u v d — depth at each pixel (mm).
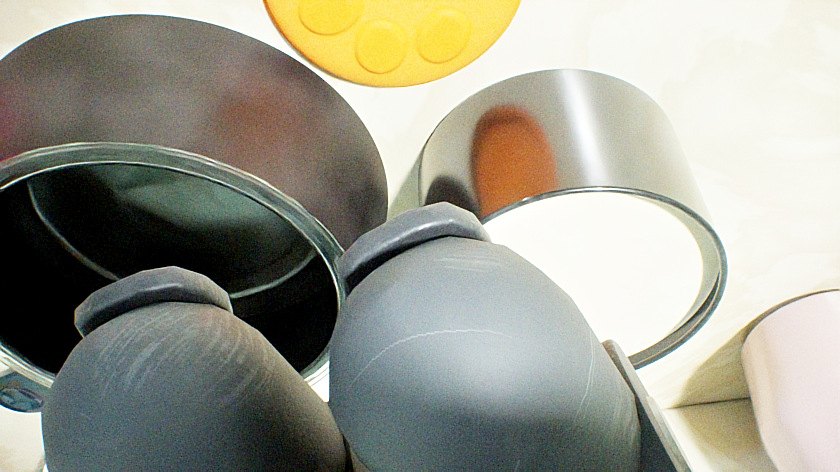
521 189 237
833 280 361
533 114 260
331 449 66
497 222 251
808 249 347
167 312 60
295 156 254
